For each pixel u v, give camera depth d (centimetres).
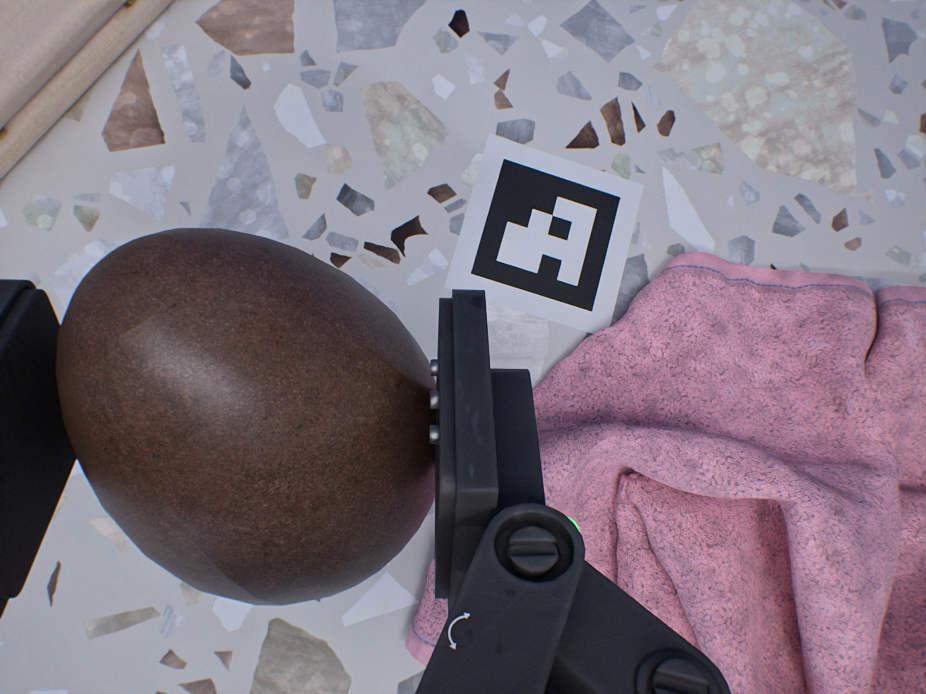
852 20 38.7
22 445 11.2
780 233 36.0
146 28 33.0
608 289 34.2
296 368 10.8
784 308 34.6
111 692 28.5
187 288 10.4
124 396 10.2
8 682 28.0
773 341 34.2
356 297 12.4
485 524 9.7
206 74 33.0
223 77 33.1
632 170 35.4
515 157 34.6
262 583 12.0
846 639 25.3
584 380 32.4
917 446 33.9
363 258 32.7
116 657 28.7
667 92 36.3
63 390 10.9
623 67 36.2
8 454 10.8
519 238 33.9
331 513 11.5
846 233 36.5
